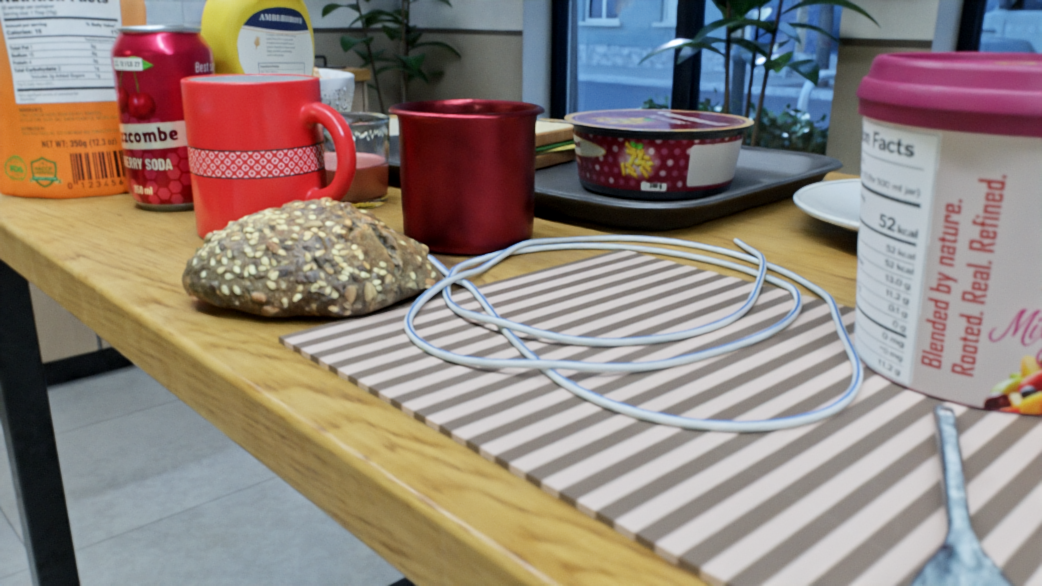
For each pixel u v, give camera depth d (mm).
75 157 631
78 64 621
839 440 274
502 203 484
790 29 2193
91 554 1814
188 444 2280
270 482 2097
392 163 671
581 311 393
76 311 473
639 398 304
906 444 272
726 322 373
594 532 230
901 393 309
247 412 323
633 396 305
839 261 487
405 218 504
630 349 348
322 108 498
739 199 583
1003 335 284
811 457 264
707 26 2192
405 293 395
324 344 351
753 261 479
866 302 326
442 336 361
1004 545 220
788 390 311
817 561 213
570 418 288
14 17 608
